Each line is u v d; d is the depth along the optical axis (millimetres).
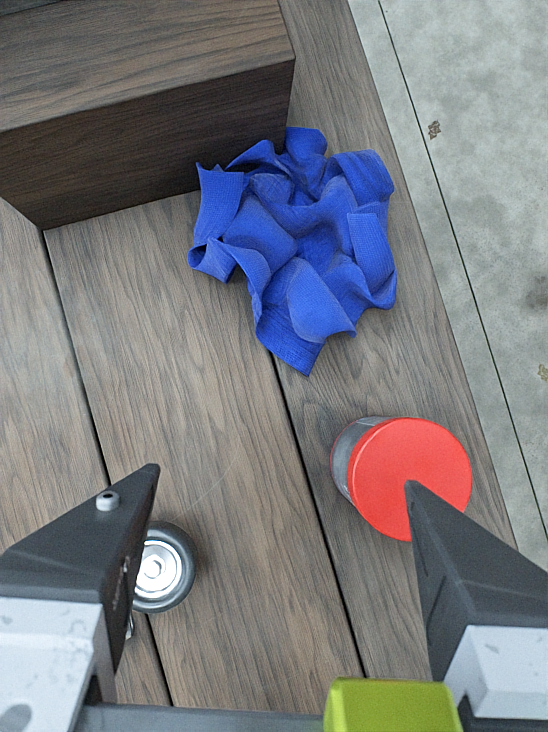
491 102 1353
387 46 1348
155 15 283
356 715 91
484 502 416
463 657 115
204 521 403
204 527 403
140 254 414
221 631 399
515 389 1306
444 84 1349
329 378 416
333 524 409
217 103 307
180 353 411
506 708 105
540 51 1371
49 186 346
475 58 1359
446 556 131
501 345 1312
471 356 1306
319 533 408
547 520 1289
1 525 395
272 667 399
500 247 1329
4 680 100
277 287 406
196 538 402
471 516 415
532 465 1296
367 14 1351
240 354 413
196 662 396
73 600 112
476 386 1301
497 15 1371
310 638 402
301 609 403
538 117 1358
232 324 415
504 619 113
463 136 1343
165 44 282
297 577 404
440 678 127
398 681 97
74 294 409
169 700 395
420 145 1335
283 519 407
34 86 276
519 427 1301
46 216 387
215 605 400
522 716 107
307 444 412
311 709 398
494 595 117
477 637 111
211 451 407
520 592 118
